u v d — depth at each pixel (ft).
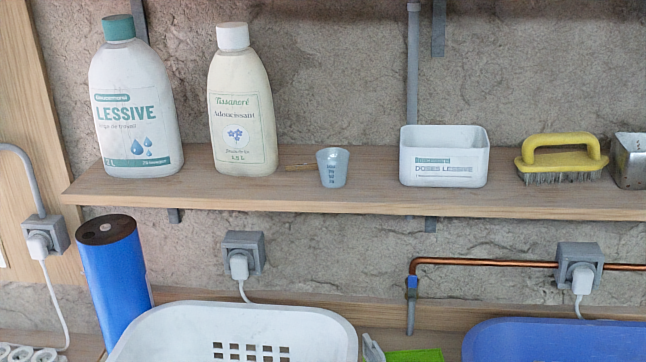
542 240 4.135
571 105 3.681
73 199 3.528
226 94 3.397
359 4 3.590
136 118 3.474
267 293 4.646
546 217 3.160
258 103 3.399
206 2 3.704
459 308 4.396
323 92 3.872
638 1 3.371
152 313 3.813
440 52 3.611
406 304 4.452
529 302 4.378
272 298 4.592
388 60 3.738
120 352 3.502
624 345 3.523
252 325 3.843
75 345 5.037
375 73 3.778
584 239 4.095
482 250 4.249
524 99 3.714
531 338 3.595
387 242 4.330
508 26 3.542
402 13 3.583
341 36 3.692
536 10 3.483
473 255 4.271
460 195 3.294
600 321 3.549
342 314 4.568
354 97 3.870
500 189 3.334
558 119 3.725
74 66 4.030
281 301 4.592
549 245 4.150
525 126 3.791
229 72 3.347
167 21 3.800
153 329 3.816
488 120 3.799
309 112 3.954
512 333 3.602
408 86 3.691
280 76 3.859
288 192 3.415
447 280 4.389
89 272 3.713
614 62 3.542
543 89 3.674
